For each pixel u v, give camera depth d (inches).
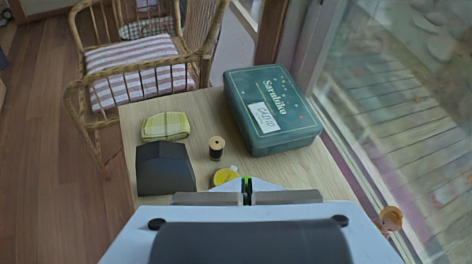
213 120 22.74
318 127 20.23
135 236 3.20
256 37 34.31
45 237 40.90
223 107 23.68
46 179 47.27
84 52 46.34
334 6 19.82
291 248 2.11
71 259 39.43
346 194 19.53
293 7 24.77
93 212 44.66
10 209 42.81
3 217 41.73
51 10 79.59
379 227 15.10
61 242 40.93
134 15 70.08
